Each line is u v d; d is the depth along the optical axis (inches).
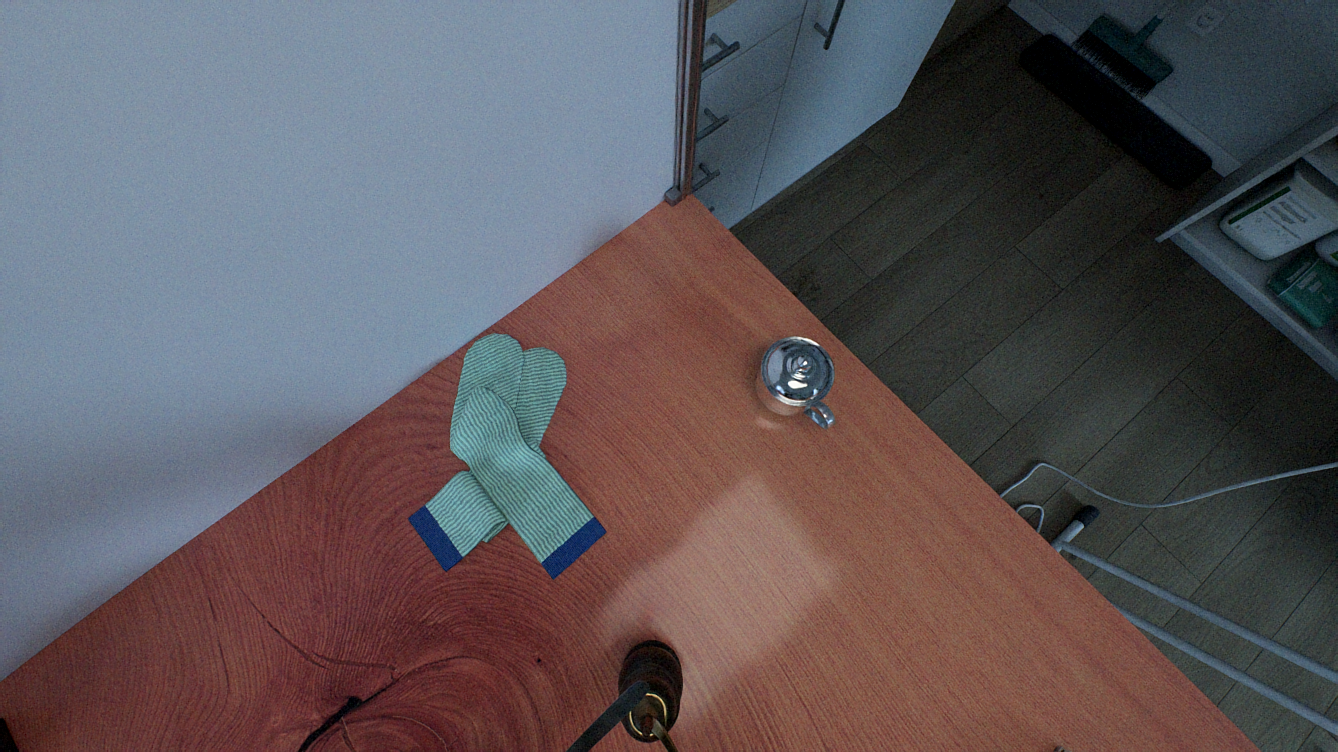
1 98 10.10
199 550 24.67
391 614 24.06
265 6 11.94
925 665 24.00
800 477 26.31
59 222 12.29
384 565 24.65
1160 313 62.74
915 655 24.10
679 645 23.96
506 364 27.29
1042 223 65.98
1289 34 56.71
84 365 15.21
